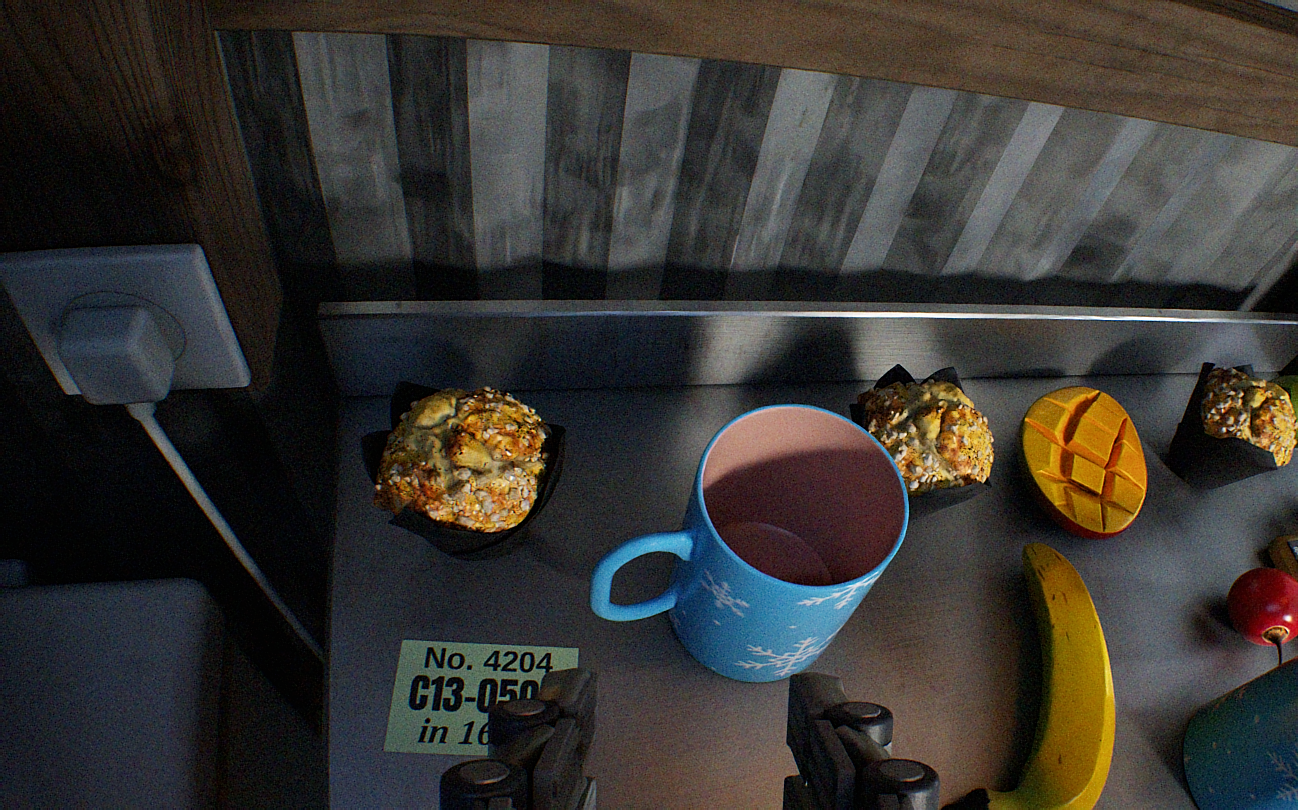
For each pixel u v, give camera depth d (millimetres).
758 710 424
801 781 209
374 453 370
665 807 382
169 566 639
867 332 529
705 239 515
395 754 355
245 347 333
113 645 376
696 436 507
